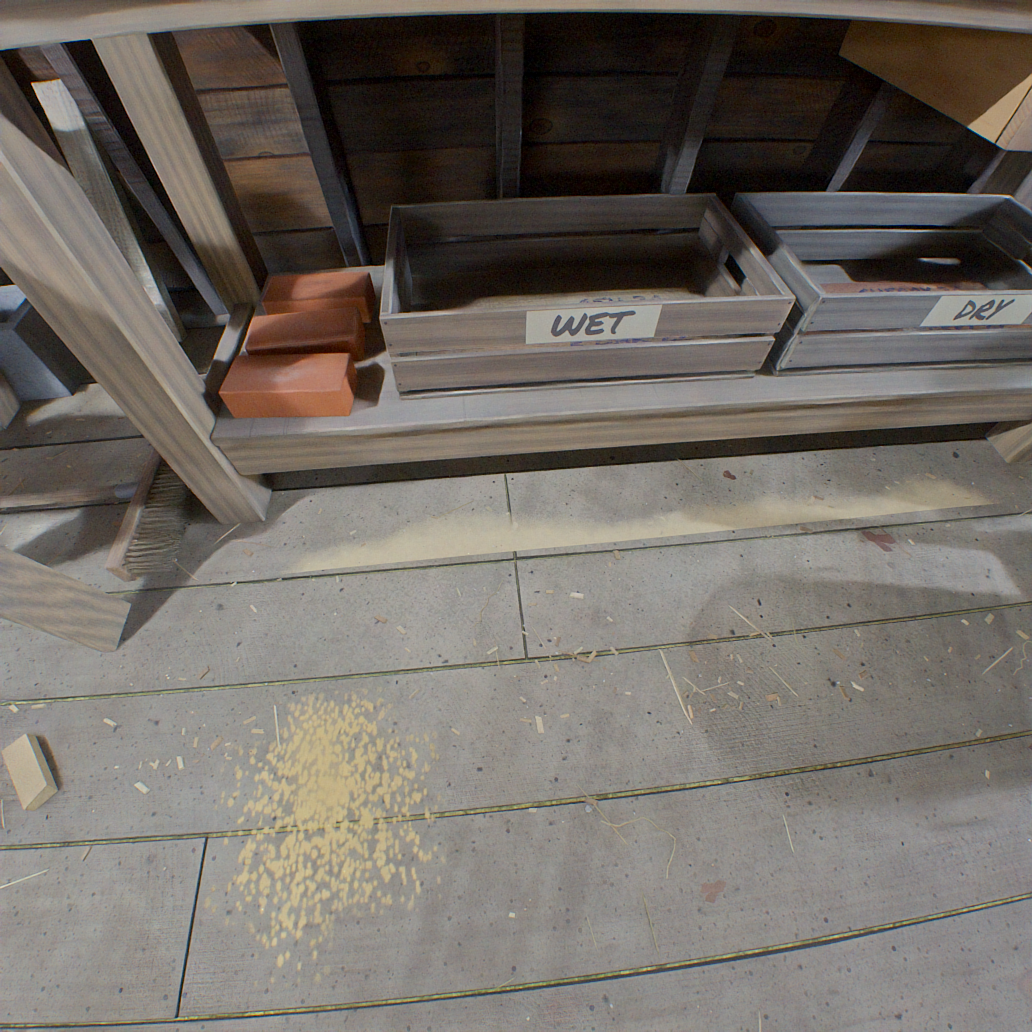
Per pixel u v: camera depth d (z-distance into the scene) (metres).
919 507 0.967
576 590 0.869
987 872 0.626
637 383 0.829
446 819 0.671
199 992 0.561
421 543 0.919
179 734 0.731
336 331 0.827
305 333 0.824
